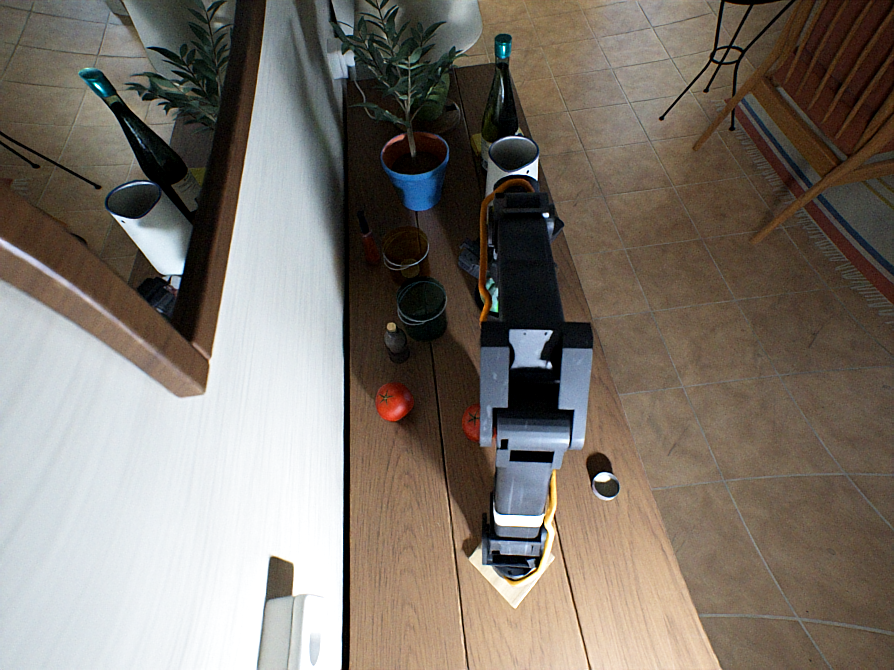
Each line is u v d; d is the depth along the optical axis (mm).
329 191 986
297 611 439
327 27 1258
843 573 1433
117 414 283
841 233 2052
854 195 2153
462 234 1043
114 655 276
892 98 1634
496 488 491
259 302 521
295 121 785
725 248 2060
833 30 1864
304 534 569
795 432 1630
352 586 693
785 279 1955
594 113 2608
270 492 485
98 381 272
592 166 2387
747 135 2419
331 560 664
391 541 721
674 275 2002
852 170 1790
